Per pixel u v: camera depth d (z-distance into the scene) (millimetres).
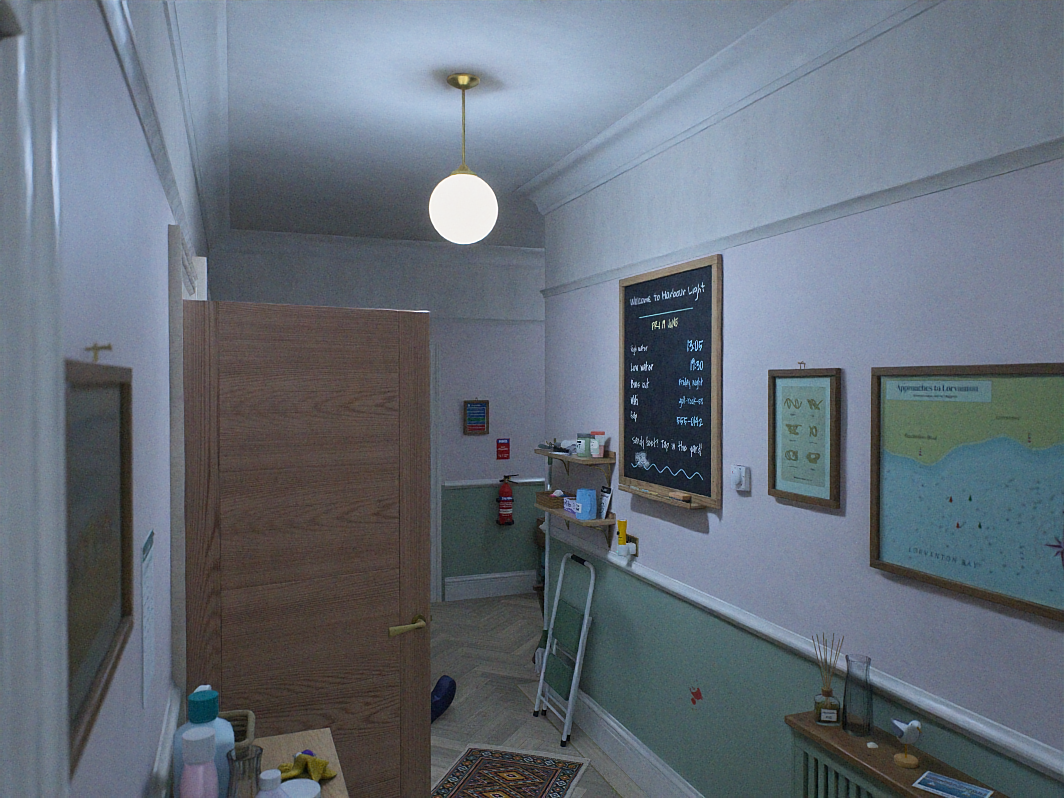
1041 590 1781
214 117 3258
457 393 6572
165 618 1988
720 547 2973
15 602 601
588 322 4058
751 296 2785
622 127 3419
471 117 3363
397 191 4665
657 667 3421
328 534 2585
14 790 603
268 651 2490
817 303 2472
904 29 2146
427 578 2772
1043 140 1757
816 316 2476
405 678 2734
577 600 4213
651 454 3432
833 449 2377
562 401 4385
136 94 1381
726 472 2933
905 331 2149
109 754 1084
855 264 2320
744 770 2842
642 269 3506
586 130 3537
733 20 2463
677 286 3223
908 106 2135
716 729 3006
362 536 2645
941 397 2029
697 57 2743
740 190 2841
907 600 2149
